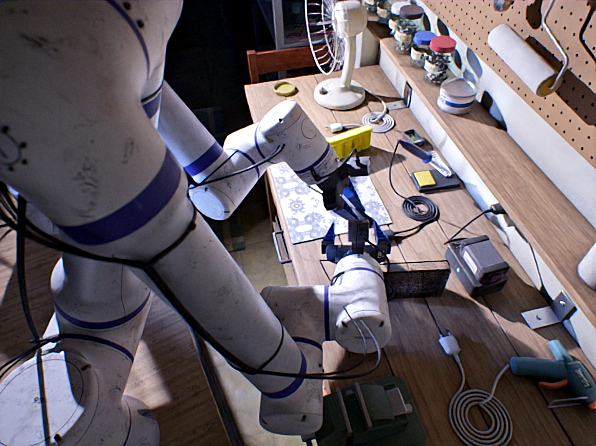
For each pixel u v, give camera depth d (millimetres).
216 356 1838
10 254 1190
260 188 2509
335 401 748
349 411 776
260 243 2239
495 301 1000
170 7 416
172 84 3271
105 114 300
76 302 690
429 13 1260
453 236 1041
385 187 1256
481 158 957
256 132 923
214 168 863
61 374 675
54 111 276
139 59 347
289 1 2127
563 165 868
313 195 1235
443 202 1211
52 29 280
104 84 300
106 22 316
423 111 1418
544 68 765
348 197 1047
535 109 882
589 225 824
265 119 902
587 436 810
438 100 1086
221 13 3837
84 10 304
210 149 857
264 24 2999
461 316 977
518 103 961
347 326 734
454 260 1038
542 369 864
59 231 595
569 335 942
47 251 1194
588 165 808
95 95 293
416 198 1219
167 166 360
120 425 742
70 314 694
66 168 295
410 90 1469
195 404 914
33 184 300
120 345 757
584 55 743
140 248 375
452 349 908
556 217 839
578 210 851
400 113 1494
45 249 1199
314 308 754
